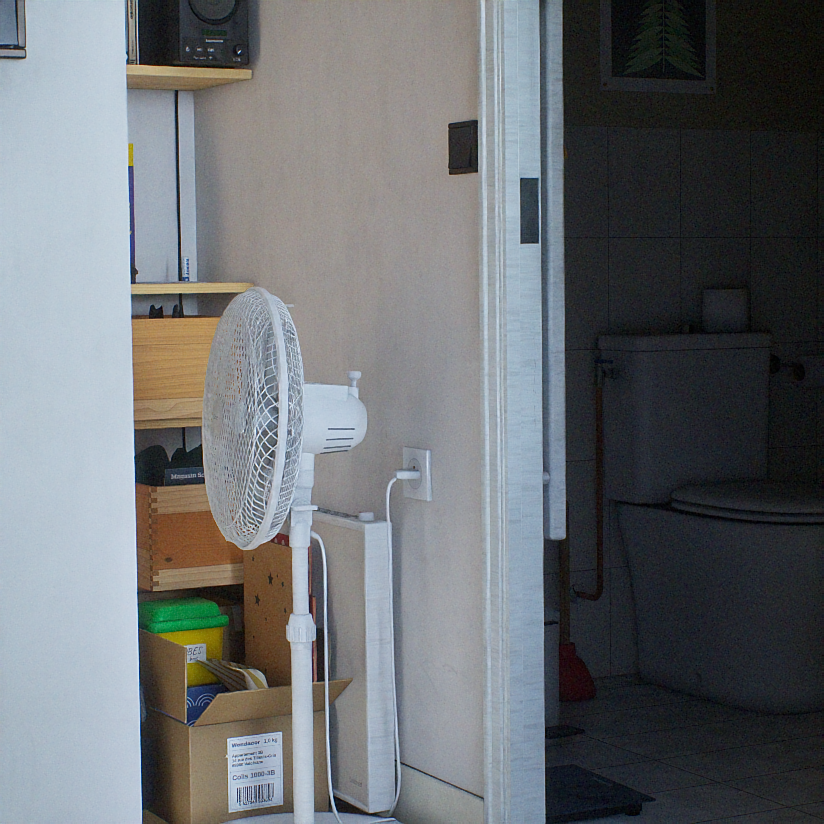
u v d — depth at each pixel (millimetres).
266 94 3810
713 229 4753
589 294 4599
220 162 4013
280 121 3762
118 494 1767
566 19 4529
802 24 4843
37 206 1719
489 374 3128
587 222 4585
